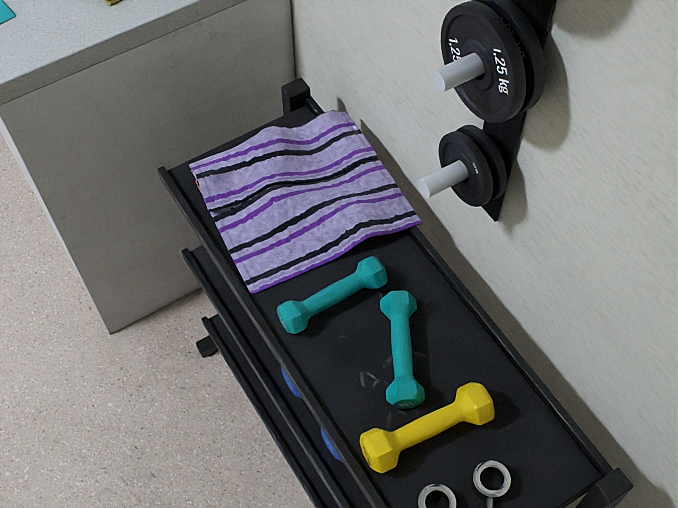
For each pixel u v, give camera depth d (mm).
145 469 1799
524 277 1217
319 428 1404
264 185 1313
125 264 1792
